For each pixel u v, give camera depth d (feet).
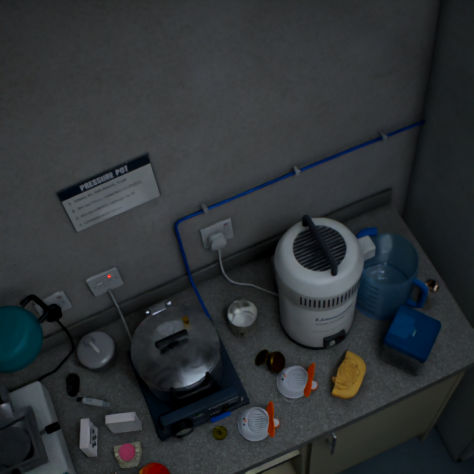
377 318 5.885
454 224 5.646
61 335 6.241
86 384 6.175
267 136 4.956
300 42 4.233
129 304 6.214
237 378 5.852
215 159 4.983
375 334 5.832
